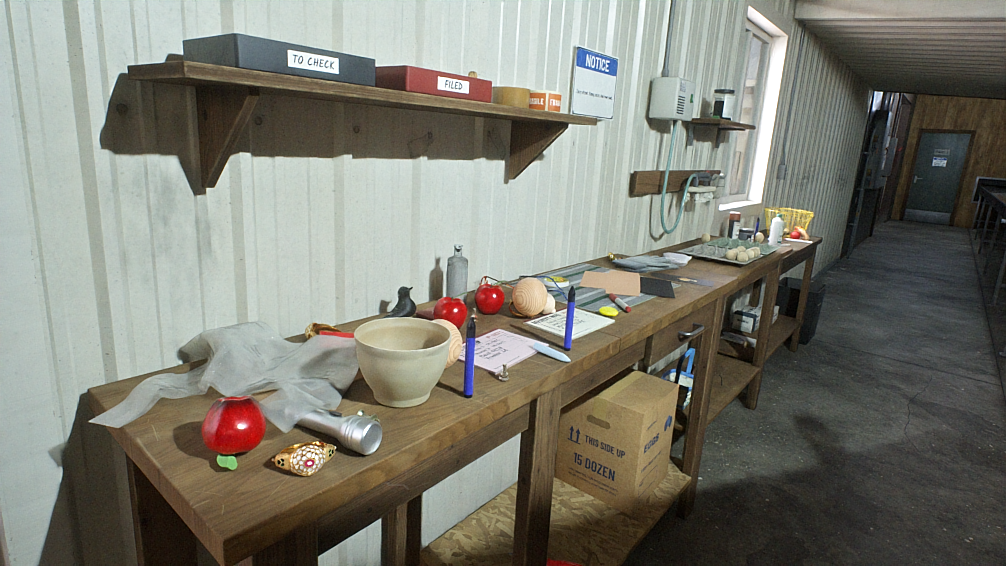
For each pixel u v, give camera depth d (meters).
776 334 3.657
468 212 1.558
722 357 3.126
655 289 1.724
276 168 1.088
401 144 1.326
